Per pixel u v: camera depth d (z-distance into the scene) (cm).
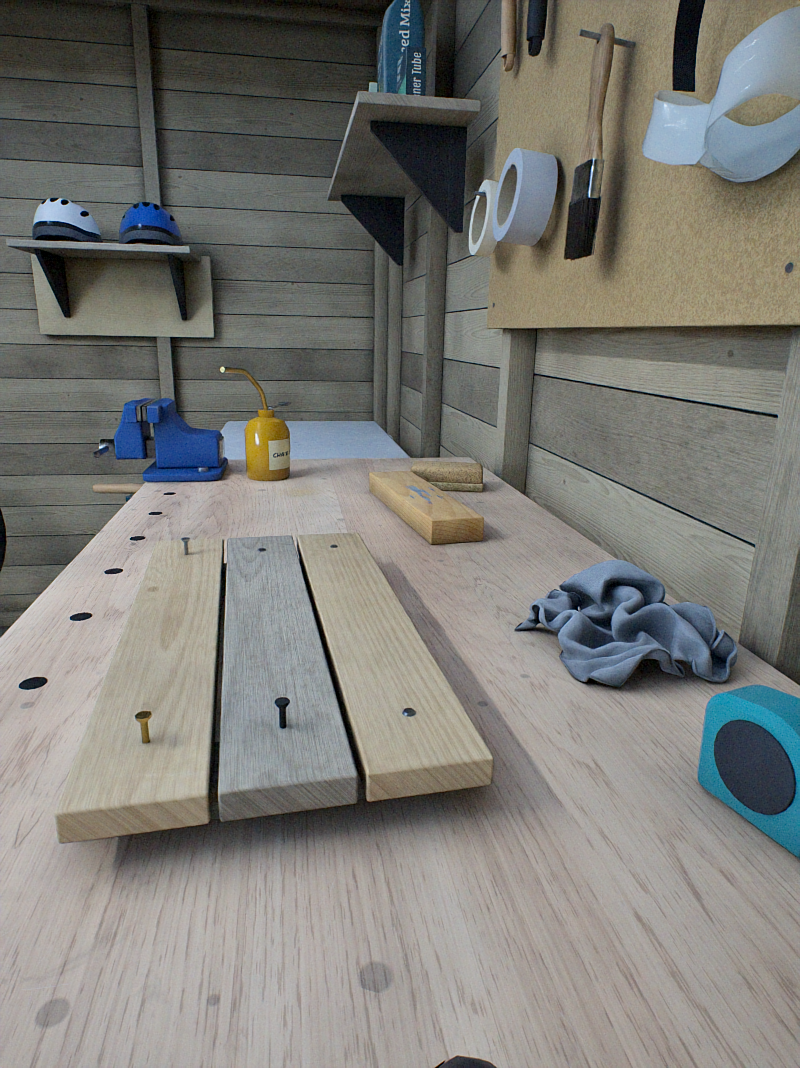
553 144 91.2
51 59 222.5
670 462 77.0
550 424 112.2
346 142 152.2
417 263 221.3
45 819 35.4
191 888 31.2
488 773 35.3
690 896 31.3
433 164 139.9
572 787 38.7
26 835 34.2
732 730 35.9
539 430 117.2
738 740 35.6
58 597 64.4
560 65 88.3
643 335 82.2
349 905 30.5
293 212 246.7
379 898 30.9
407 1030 25.0
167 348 248.3
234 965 27.5
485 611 63.2
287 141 240.0
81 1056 23.9
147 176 232.0
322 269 253.7
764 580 55.2
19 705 45.9
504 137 111.2
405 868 32.6
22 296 240.4
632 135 70.6
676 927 29.7
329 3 224.7
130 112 230.1
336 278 255.3
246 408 263.4
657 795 38.2
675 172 63.0
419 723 37.9
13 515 260.8
